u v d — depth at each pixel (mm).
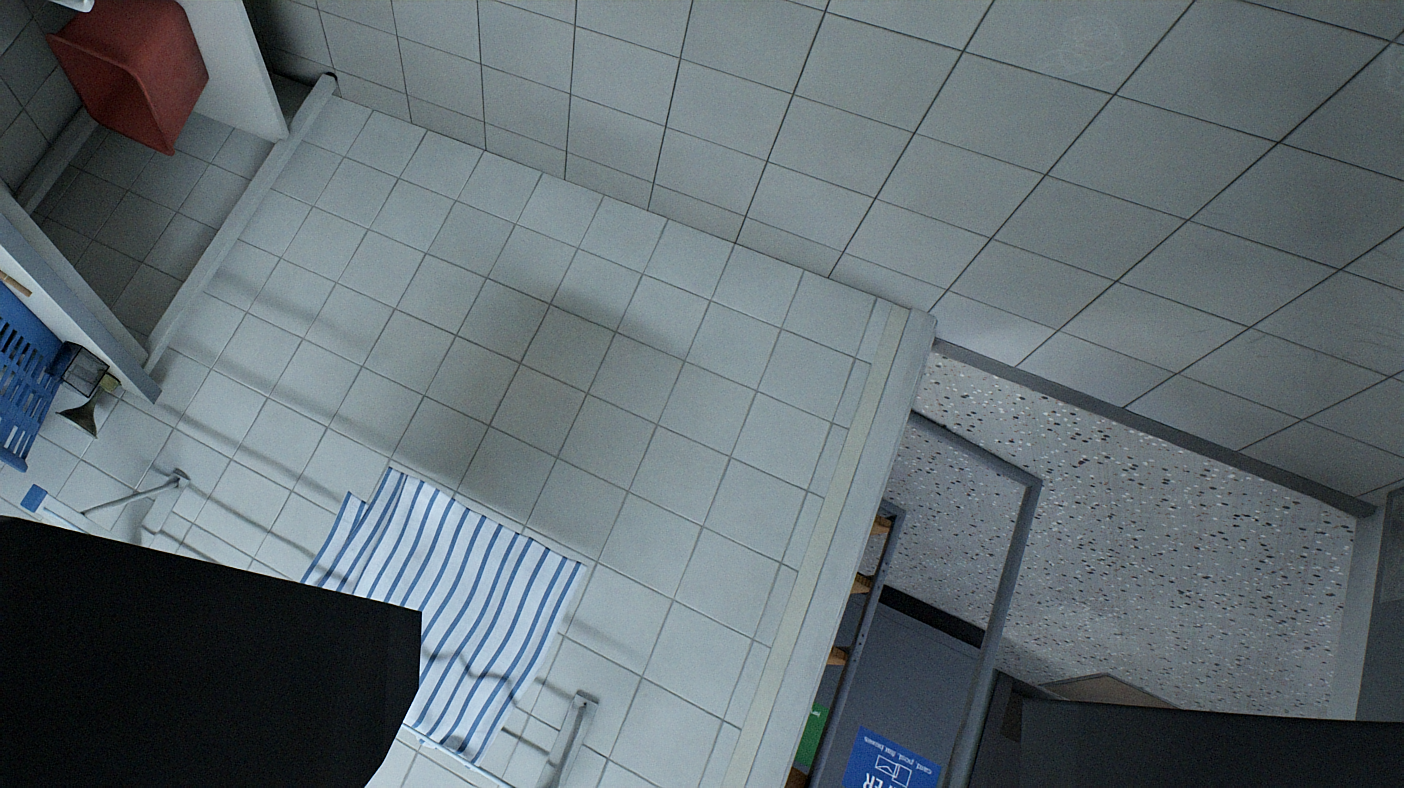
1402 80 1120
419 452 2000
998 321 1875
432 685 1461
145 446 2094
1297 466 1780
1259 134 1275
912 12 1394
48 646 63
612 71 1840
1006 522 2543
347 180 2327
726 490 1875
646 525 1868
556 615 1474
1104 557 2434
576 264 2139
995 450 2273
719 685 1724
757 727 1691
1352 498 1767
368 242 2242
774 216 1959
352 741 103
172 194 2384
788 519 1834
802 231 1953
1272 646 2376
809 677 1703
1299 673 2418
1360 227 1309
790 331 2001
